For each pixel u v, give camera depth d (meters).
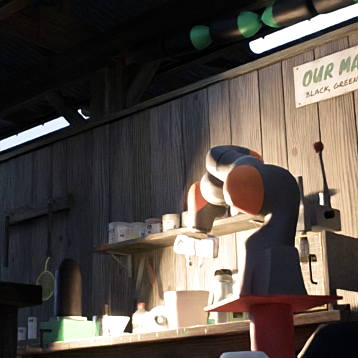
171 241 4.076
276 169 2.613
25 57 7.462
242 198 2.578
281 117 3.857
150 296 4.234
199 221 3.358
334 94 3.658
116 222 4.294
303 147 3.738
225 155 2.936
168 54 4.376
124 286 4.380
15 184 5.232
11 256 5.122
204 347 3.136
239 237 3.900
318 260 3.575
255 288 2.496
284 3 3.793
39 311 4.834
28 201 5.104
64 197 4.801
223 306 2.544
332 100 3.675
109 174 4.630
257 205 2.584
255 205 2.584
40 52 7.338
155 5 6.501
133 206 4.443
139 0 6.470
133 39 4.725
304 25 4.709
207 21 4.338
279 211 2.582
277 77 3.917
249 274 2.514
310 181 3.678
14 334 1.610
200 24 4.370
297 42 6.770
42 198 5.011
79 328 3.737
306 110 3.764
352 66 3.619
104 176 4.651
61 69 5.151
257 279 2.501
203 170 4.138
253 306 2.526
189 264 3.396
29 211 5.010
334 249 3.017
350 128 3.584
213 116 4.157
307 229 3.182
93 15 6.721
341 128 3.616
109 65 4.837
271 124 3.891
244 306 2.558
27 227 5.062
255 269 2.512
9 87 5.517
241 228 3.824
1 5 4.526
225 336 3.076
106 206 4.593
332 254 3.000
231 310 2.653
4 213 5.187
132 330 4.279
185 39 4.206
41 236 4.950
